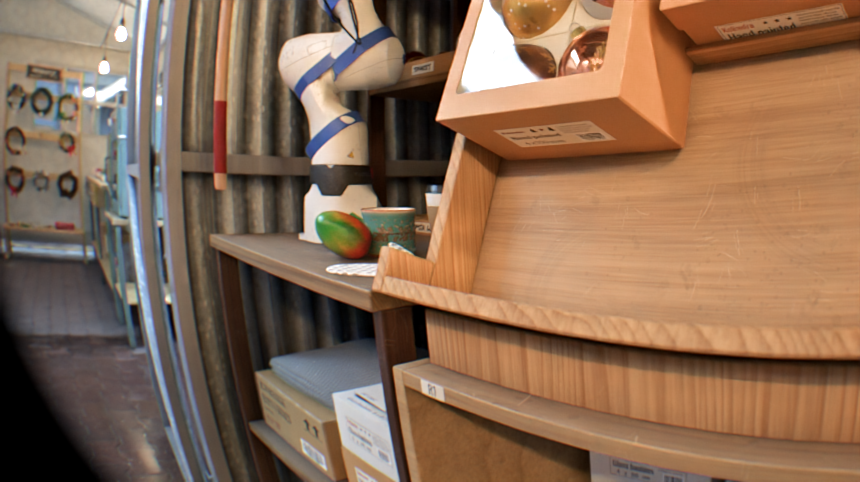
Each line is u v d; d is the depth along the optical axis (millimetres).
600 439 369
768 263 439
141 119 908
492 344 491
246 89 1105
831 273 403
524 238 602
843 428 301
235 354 879
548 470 646
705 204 499
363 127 1007
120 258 2146
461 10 1540
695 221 497
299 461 739
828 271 405
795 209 447
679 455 330
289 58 979
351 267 667
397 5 1485
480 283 608
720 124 528
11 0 3517
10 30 3451
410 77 1204
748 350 302
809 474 275
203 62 1025
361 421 650
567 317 385
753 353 300
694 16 504
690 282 471
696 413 367
